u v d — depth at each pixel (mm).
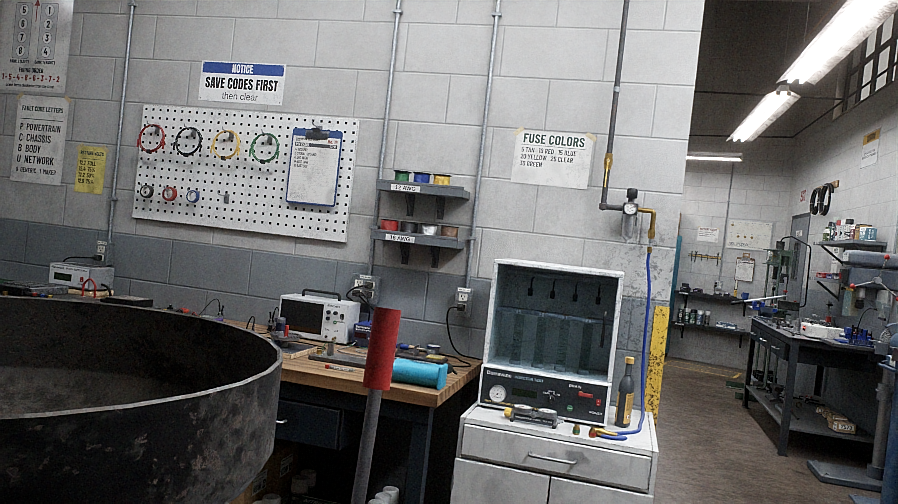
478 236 2806
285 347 2467
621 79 2669
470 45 2822
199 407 376
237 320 3079
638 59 2654
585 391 2310
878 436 4736
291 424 2228
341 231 2936
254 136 3044
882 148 5888
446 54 2847
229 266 3092
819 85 8290
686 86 2609
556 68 2733
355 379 2171
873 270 4701
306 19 3008
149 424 350
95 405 626
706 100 9805
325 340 2755
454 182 2833
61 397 631
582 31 2708
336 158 2922
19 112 3391
